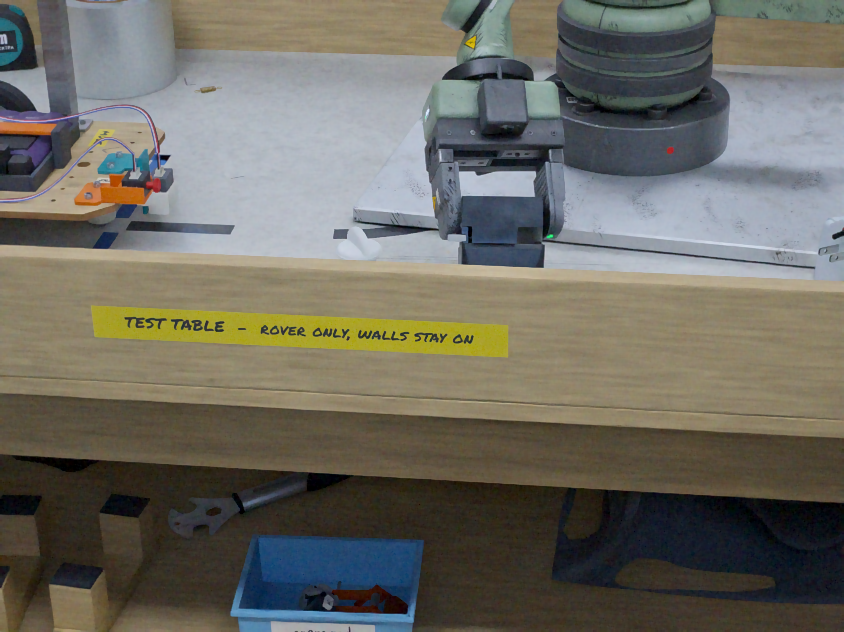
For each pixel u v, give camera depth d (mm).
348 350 1246
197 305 1245
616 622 1564
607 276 1202
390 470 1336
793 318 1190
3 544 1631
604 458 1307
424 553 1662
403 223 1500
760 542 1653
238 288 1235
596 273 1206
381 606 1587
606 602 1590
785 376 1211
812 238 1436
